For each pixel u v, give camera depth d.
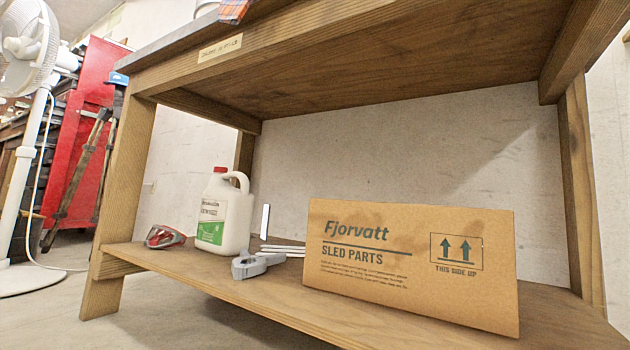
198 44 0.672
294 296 0.467
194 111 1.004
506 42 0.588
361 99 0.969
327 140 1.104
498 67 0.693
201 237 0.797
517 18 0.513
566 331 0.398
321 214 0.537
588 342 0.367
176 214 1.598
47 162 1.529
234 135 1.438
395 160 0.933
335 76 0.802
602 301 0.546
